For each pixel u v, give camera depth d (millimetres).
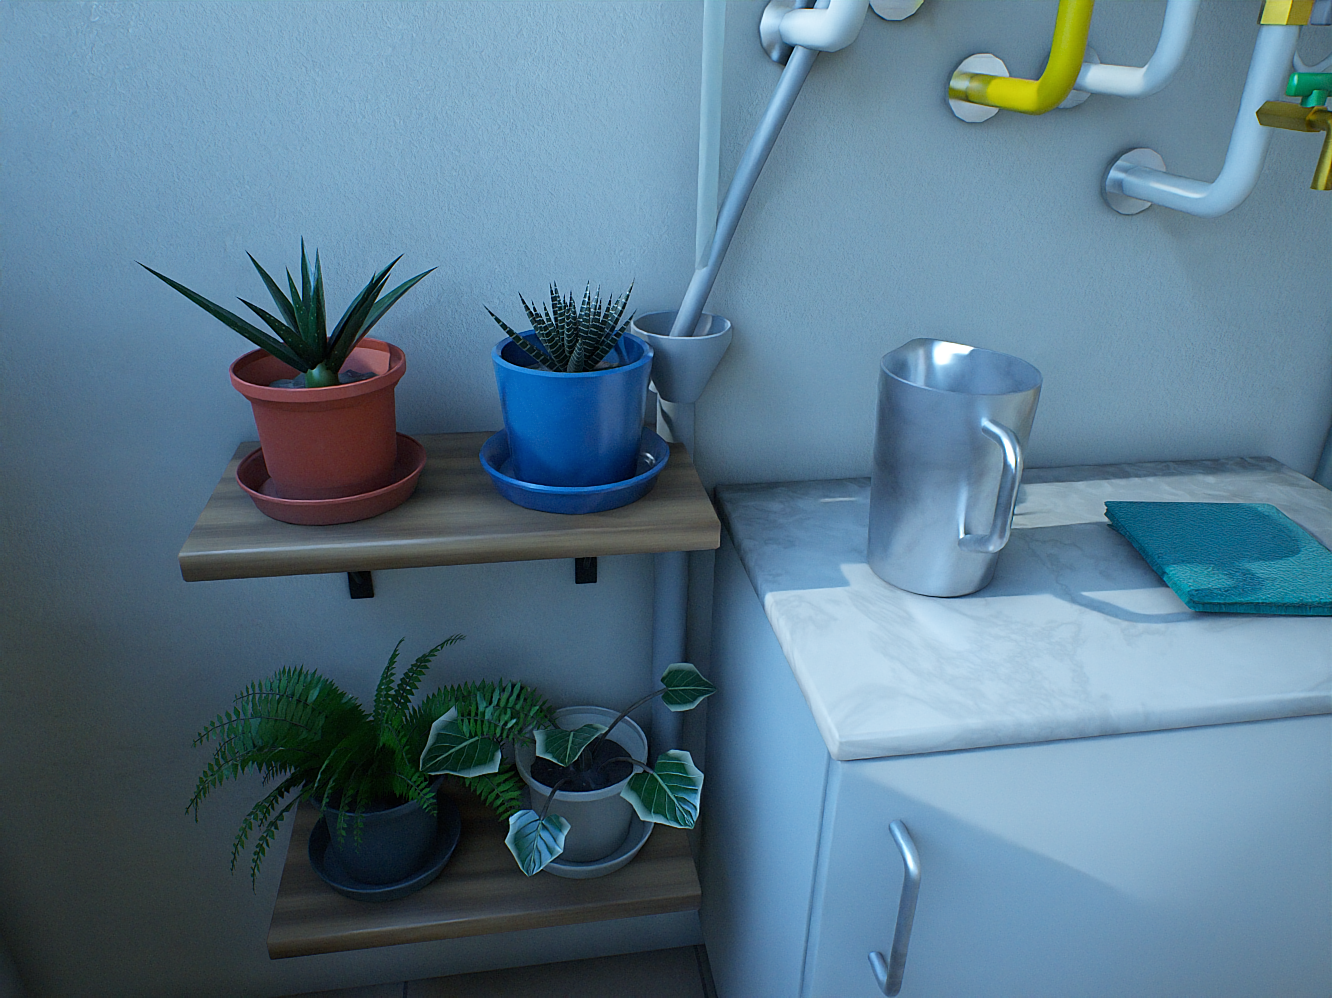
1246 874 708
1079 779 637
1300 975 775
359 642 910
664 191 774
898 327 856
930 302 850
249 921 1038
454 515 697
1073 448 940
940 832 639
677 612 897
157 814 959
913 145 789
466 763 782
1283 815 686
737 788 881
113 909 1003
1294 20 648
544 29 710
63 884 979
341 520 678
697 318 786
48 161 697
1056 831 656
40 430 779
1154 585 746
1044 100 666
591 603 931
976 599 723
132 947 1029
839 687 626
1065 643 675
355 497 667
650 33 722
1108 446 945
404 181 740
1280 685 636
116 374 769
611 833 868
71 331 750
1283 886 721
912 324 857
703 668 986
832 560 771
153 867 987
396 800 834
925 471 679
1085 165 818
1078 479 914
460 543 669
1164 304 887
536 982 1115
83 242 724
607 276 796
